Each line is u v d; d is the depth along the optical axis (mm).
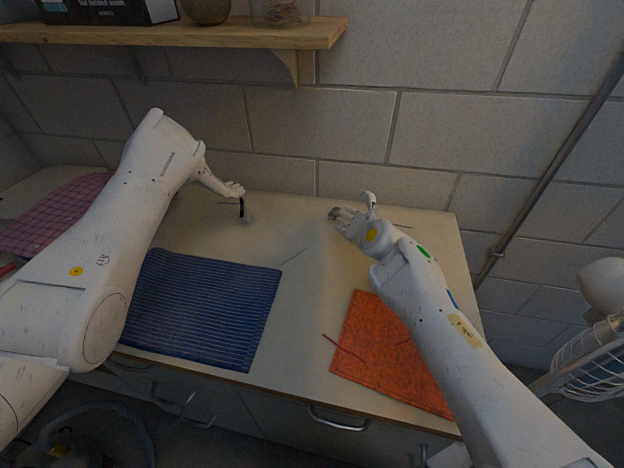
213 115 815
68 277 272
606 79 569
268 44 437
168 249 765
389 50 616
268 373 524
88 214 330
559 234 830
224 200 924
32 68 841
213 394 778
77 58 789
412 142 741
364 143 772
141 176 376
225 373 525
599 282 504
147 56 742
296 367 530
